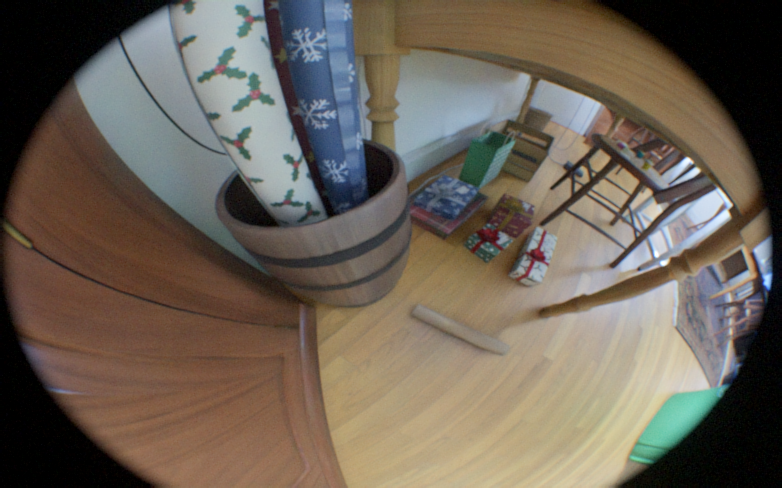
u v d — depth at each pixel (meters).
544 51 0.076
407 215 0.247
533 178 0.884
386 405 0.393
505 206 0.613
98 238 0.061
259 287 0.307
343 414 0.374
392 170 0.239
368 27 0.118
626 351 0.388
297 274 0.227
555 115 1.575
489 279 0.590
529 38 0.067
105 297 0.062
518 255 0.635
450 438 0.318
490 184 0.833
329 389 0.417
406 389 0.420
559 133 1.424
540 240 0.599
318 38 0.055
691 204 0.327
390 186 0.185
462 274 0.601
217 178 0.277
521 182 0.856
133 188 0.113
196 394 0.107
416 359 0.468
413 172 0.771
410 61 0.313
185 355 0.123
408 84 0.389
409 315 0.536
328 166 0.177
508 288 0.572
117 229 0.079
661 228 0.582
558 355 0.438
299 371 0.365
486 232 0.578
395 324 0.523
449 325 0.482
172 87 0.096
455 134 0.798
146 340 0.087
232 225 0.164
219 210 0.174
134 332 0.079
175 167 0.200
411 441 0.319
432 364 0.459
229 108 0.074
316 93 0.101
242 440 0.110
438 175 0.846
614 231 0.706
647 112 0.057
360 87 0.305
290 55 0.068
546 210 0.757
